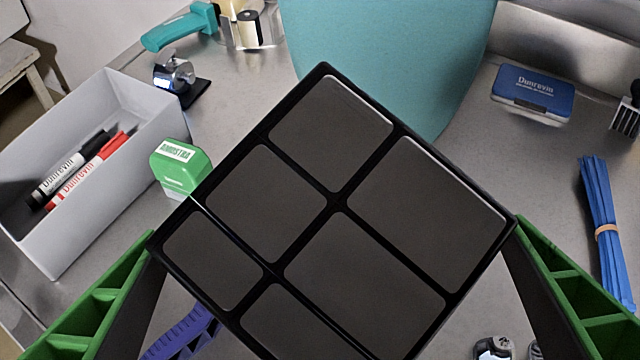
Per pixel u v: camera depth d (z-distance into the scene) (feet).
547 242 0.303
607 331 0.227
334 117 0.327
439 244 0.305
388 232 0.306
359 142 0.322
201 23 2.320
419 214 0.310
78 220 1.489
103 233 1.613
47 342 0.240
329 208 0.310
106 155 1.786
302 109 0.328
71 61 5.133
